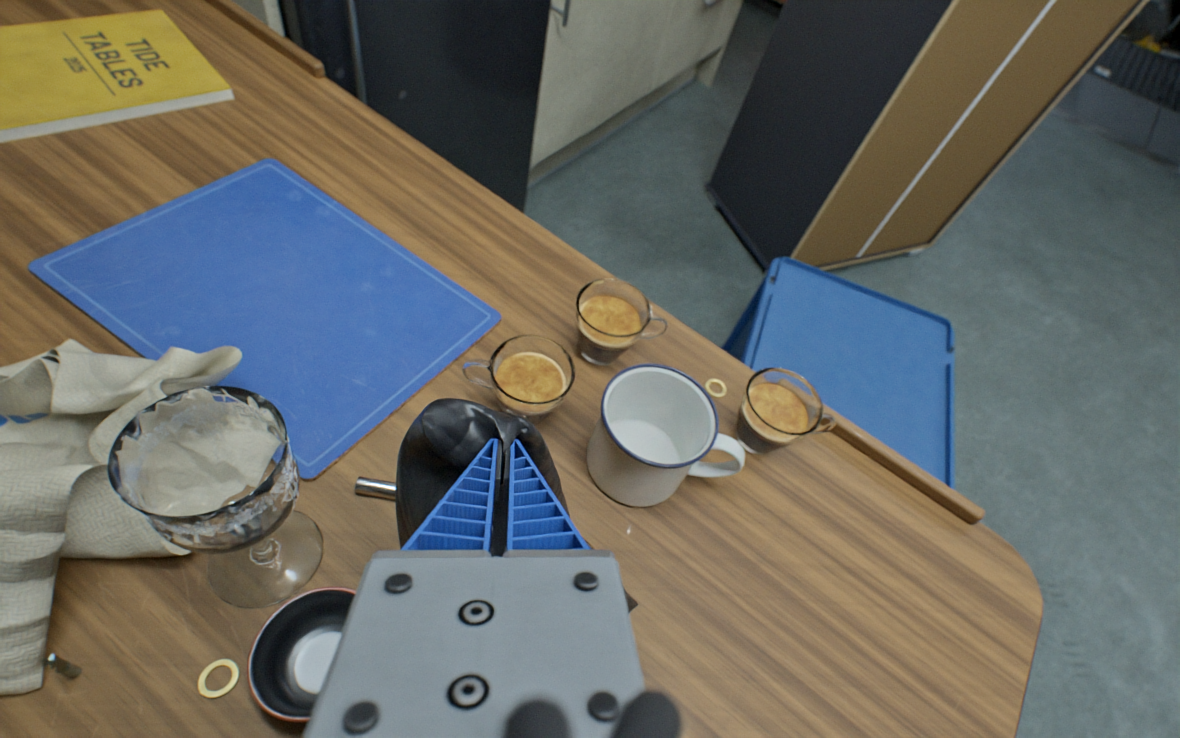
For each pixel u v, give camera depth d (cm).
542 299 61.0
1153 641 138.9
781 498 53.5
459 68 115.5
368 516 45.8
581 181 189.9
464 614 14.4
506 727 6.1
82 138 60.9
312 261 57.2
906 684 46.8
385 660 13.1
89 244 53.6
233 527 31.5
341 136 68.5
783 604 48.2
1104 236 228.2
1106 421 174.7
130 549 39.7
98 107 61.8
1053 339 190.5
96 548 39.4
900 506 55.5
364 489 45.8
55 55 64.6
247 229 57.8
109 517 39.1
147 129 63.2
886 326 131.9
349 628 13.8
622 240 178.6
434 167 68.8
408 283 58.0
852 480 56.1
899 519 54.8
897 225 181.1
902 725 45.1
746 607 47.5
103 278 52.1
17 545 35.0
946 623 50.1
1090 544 150.1
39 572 35.9
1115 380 185.1
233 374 49.4
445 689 12.6
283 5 87.0
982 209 224.0
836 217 164.0
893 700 45.9
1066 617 137.9
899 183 163.3
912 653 48.2
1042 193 237.5
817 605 48.8
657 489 47.6
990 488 153.7
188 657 39.0
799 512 53.1
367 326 54.4
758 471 54.6
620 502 49.9
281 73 72.4
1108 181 251.4
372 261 58.6
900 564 52.3
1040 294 202.0
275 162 63.4
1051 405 174.2
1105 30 147.0
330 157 66.3
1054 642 134.0
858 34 136.6
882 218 174.3
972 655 49.1
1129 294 210.8
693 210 192.7
